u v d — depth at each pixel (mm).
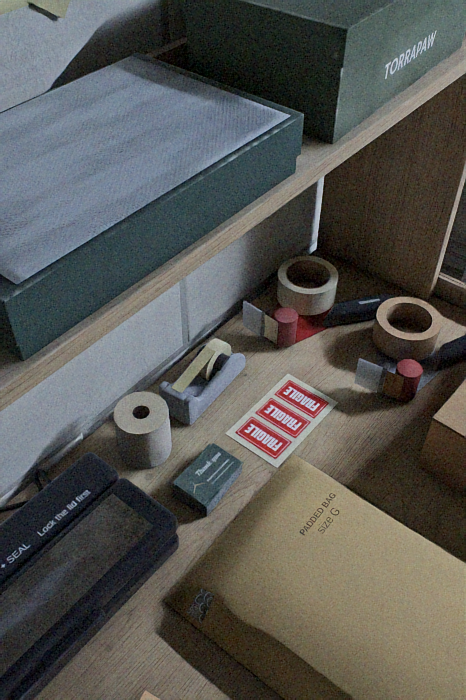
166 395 1006
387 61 714
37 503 836
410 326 1162
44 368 489
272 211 642
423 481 959
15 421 887
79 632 740
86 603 750
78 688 765
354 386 1082
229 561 830
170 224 536
